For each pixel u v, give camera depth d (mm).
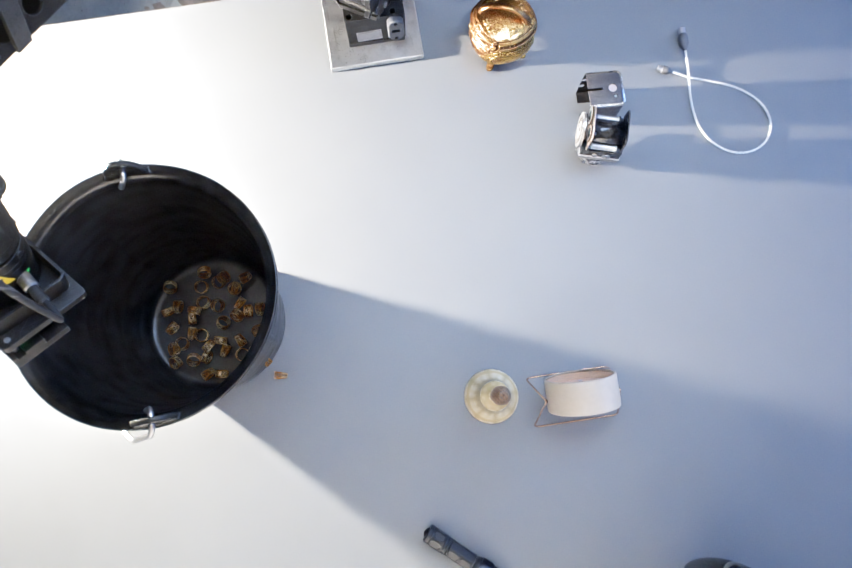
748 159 995
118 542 880
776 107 1013
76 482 897
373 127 1007
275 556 876
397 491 894
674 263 961
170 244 876
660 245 967
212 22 1046
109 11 1989
